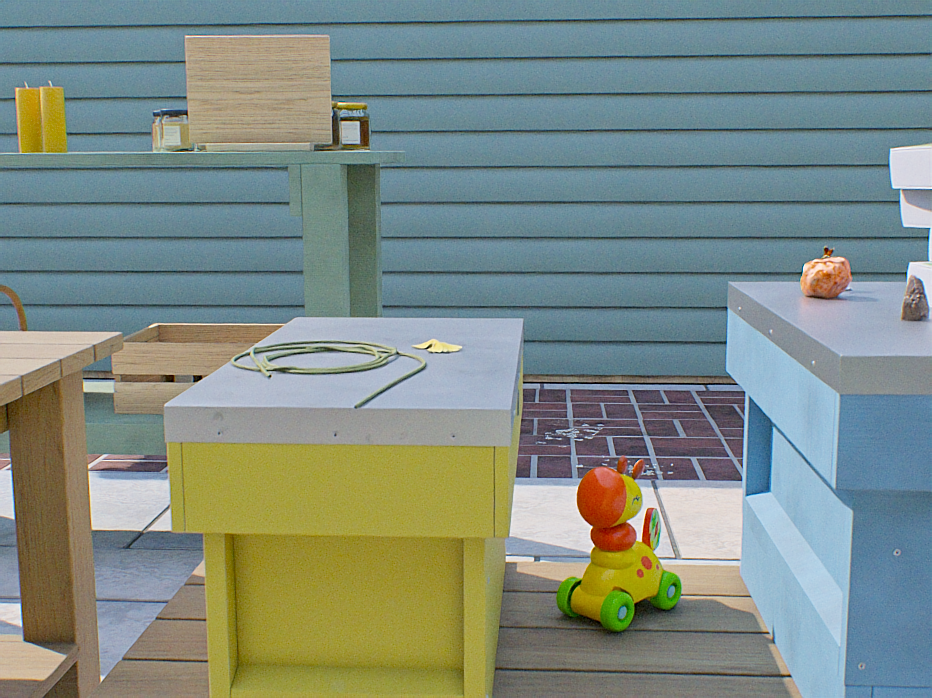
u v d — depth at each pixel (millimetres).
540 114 4004
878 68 3904
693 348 4100
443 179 4064
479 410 918
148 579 2259
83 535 1493
